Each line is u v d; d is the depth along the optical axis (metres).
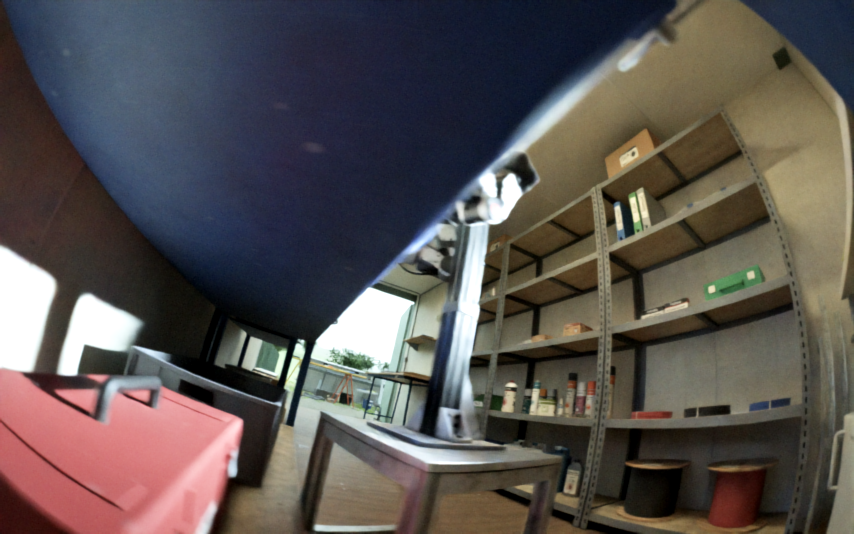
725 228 1.123
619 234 1.606
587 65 0.126
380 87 0.172
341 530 0.629
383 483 1.566
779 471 0.492
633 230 1.637
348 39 0.142
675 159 1.386
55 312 0.350
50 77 0.136
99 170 0.316
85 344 0.471
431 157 0.221
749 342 0.902
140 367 0.524
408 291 5.644
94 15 0.096
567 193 2.499
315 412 4.198
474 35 0.130
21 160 0.191
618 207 1.663
